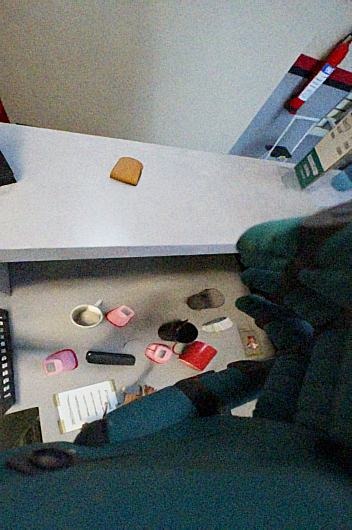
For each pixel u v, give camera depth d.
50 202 0.227
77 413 0.405
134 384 0.450
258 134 1.899
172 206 0.274
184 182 0.295
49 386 0.407
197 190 0.297
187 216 0.275
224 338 0.548
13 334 0.420
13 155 0.234
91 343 0.455
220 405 0.061
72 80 1.402
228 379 0.068
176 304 0.543
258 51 1.307
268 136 1.938
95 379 0.433
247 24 1.186
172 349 0.486
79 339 0.451
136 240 0.241
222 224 0.288
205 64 1.356
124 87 1.459
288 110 1.624
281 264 0.051
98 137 0.279
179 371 0.486
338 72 1.475
